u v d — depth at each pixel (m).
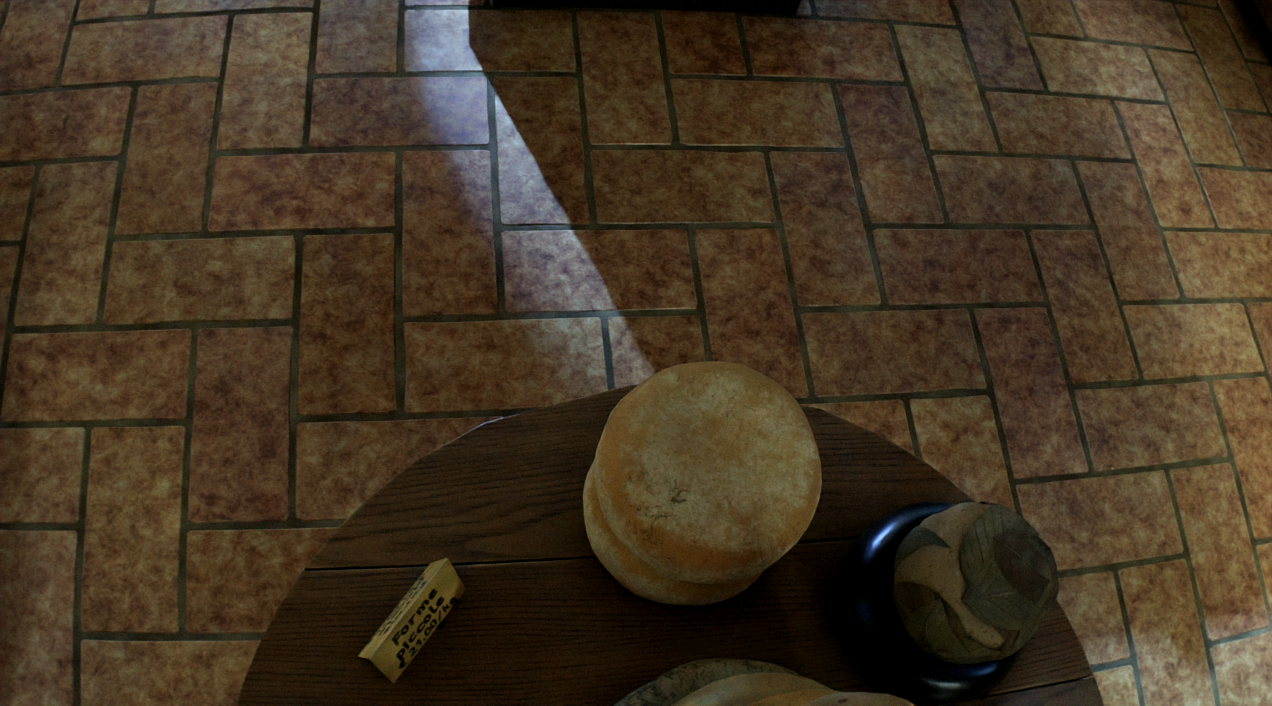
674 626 0.662
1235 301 1.844
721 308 1.657
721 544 0.564
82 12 1.723
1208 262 1.870
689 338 1.626
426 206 1.655
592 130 1.767
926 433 1.618
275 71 1.725
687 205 1.731
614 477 0.577
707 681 0.555
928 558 0.590
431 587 0.608
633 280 1.654
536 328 1.593
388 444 1.479
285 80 1.720
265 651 0.614
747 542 0.567
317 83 1.726
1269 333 1.824
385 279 1.589
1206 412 1.722
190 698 1.282
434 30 1.811
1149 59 2.092
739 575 0.583
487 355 1.562
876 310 1.703
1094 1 2.138
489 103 1.762
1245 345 1.801
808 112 1.858
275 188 1.627
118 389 1.445
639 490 0.570
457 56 1.793
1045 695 0.676
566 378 1.566
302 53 1.749
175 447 1.425
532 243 1.655
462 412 1.519
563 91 1.793
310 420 1.477
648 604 0.665
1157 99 2.039
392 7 1.820
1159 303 1.808
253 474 1.428
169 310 1.511
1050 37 2.060
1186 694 1.490
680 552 0.564
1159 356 1.755
